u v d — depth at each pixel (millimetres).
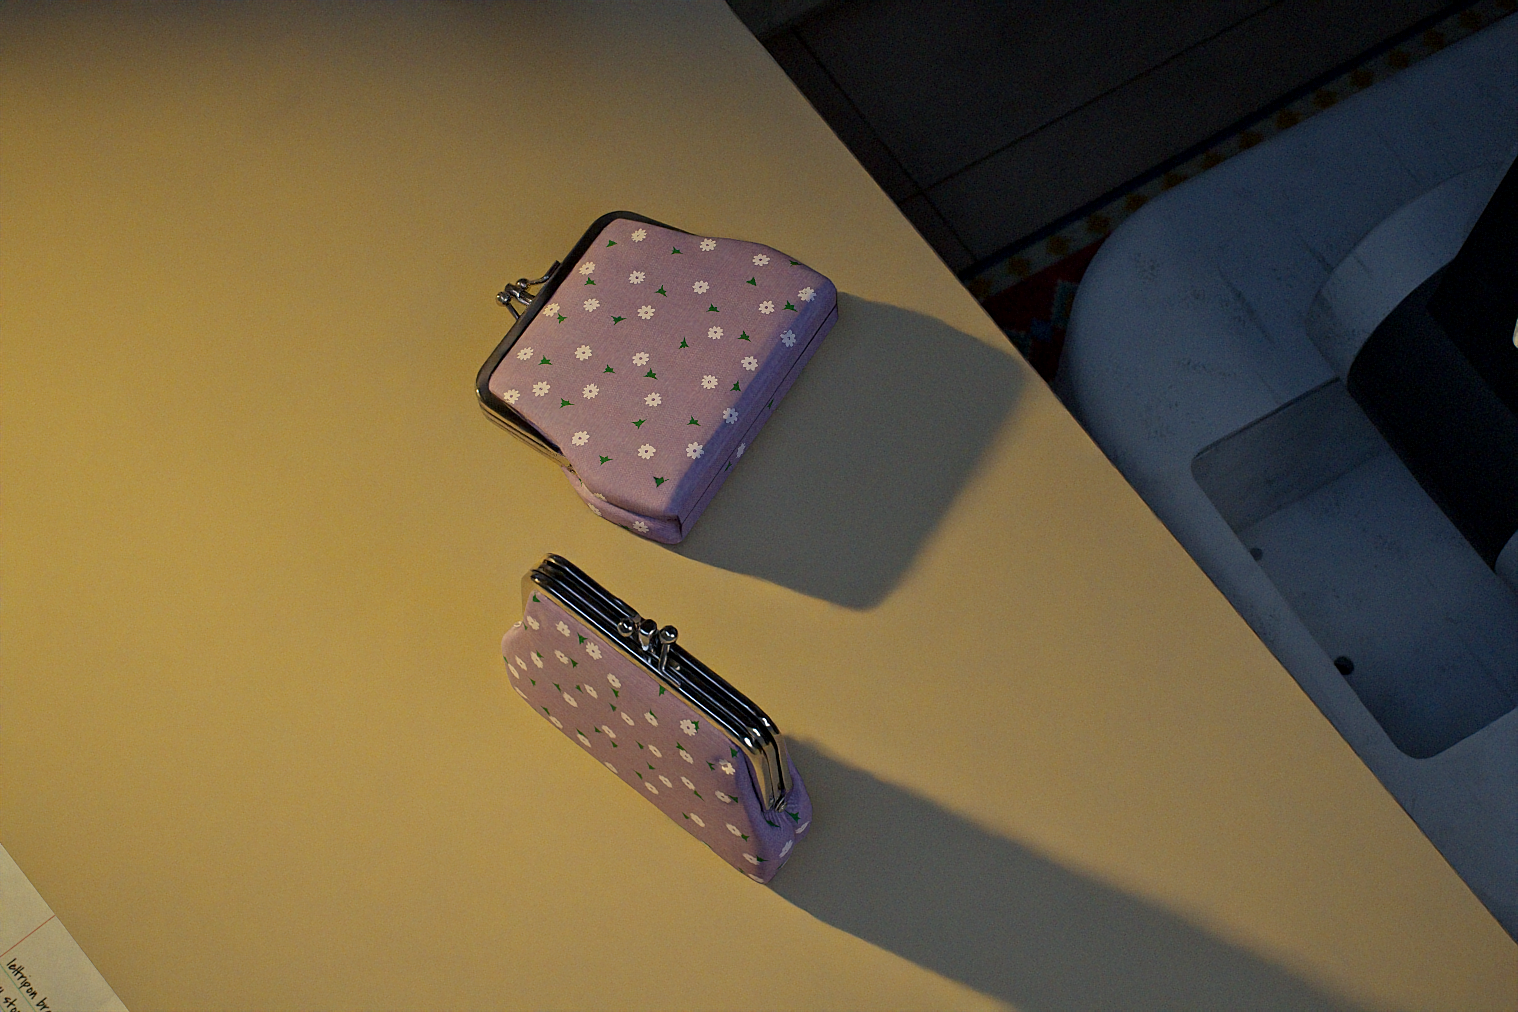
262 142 897
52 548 821
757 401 816
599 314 834
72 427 842
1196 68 1893
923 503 826
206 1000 748
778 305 828
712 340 823
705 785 722
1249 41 1905
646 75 910
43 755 786
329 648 803
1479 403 1120
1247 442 1329
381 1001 748
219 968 753
